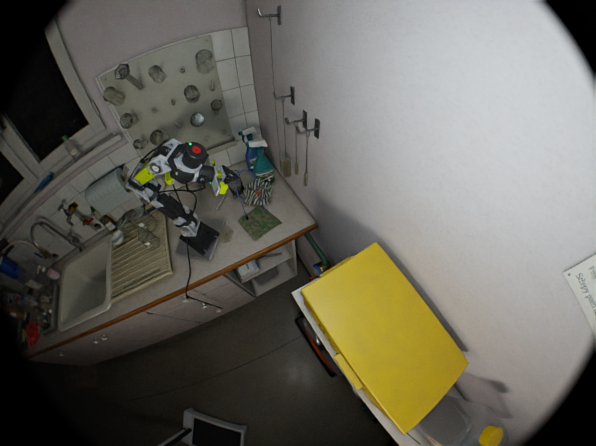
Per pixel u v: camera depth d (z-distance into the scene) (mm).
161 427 578
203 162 409
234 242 752
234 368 1026
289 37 371
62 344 298
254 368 1043
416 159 266
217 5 396
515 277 154
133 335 692
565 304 74
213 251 712
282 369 1052
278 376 1017
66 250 587
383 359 269
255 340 1177
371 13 177
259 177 900
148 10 269
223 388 916
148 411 636
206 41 486
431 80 176
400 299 342
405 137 266
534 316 120
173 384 855
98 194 530
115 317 480
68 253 604
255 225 793
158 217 798
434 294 332
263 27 439
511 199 144
